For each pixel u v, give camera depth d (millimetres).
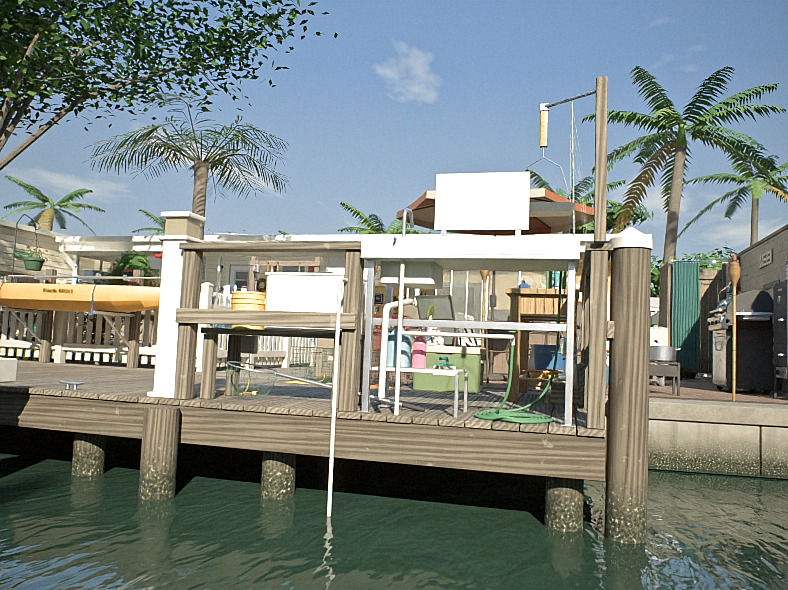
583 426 3445
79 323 7686
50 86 8438
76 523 3172
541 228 9324
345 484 4372
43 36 7726
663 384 8348
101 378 5455
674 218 13940
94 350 7553
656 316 21189
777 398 6601
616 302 3392
